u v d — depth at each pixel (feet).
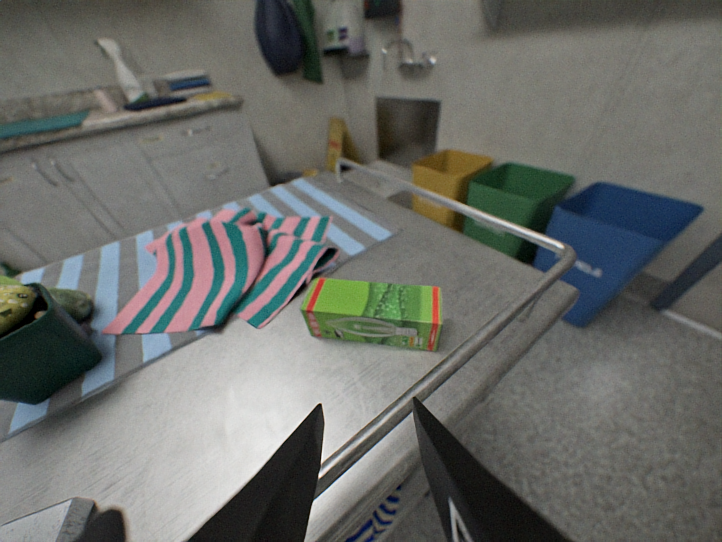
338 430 0.545
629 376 3.200
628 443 2.707
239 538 0.179
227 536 0.181
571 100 3.589
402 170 6.823
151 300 0.905
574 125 3.684
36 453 0.571
